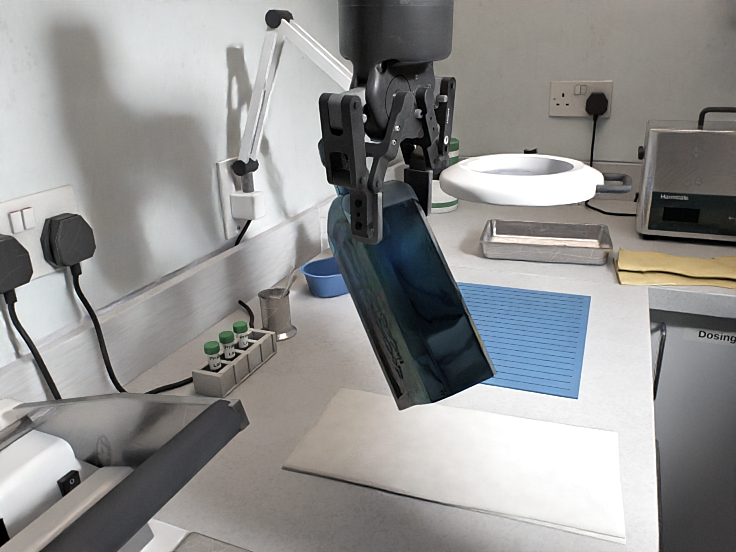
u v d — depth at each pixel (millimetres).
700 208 1089
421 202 461
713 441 1017
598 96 1389
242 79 906
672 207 1107
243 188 890
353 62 373
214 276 846
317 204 1145
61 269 641
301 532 479
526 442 574
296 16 1029
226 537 477
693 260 991
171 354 778
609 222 1277
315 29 1095
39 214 600
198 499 519
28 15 571
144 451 368
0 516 353
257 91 818
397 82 385
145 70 722
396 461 555
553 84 1443
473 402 648
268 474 548
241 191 906
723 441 1010
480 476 530
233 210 902
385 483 526
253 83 934
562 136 1483
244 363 707
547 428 594
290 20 787
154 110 744
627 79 1382
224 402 326
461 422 610
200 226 853
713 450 1022
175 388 697
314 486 531
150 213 758
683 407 1018
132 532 255
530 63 1454
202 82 822
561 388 662
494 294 921
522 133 1519
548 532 469
